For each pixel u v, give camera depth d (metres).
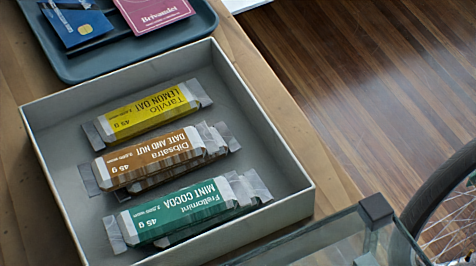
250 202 0.696
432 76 2.137
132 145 0.736
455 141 1.995
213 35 0.872
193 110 0.789
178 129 0.747
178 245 0.658
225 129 0.770
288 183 0.739
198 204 0.688
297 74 2.154
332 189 0.739
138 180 0.718
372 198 0.668
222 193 0.695
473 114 2.049
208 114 0.795
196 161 0.741
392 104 2.078
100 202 0.731
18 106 0.814
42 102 0.767
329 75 2.149
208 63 0.835
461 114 2.050
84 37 0.857
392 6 2.315
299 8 2.320
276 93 0.816
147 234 0.673
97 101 0.799
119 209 0.726
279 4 2.333
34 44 0.871
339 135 2.017
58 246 0.708
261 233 0.702
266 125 0.748
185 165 0.738
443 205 1.875
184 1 0.889
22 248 0.707
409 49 2.203
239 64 0.843
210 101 0.794
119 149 0.770
